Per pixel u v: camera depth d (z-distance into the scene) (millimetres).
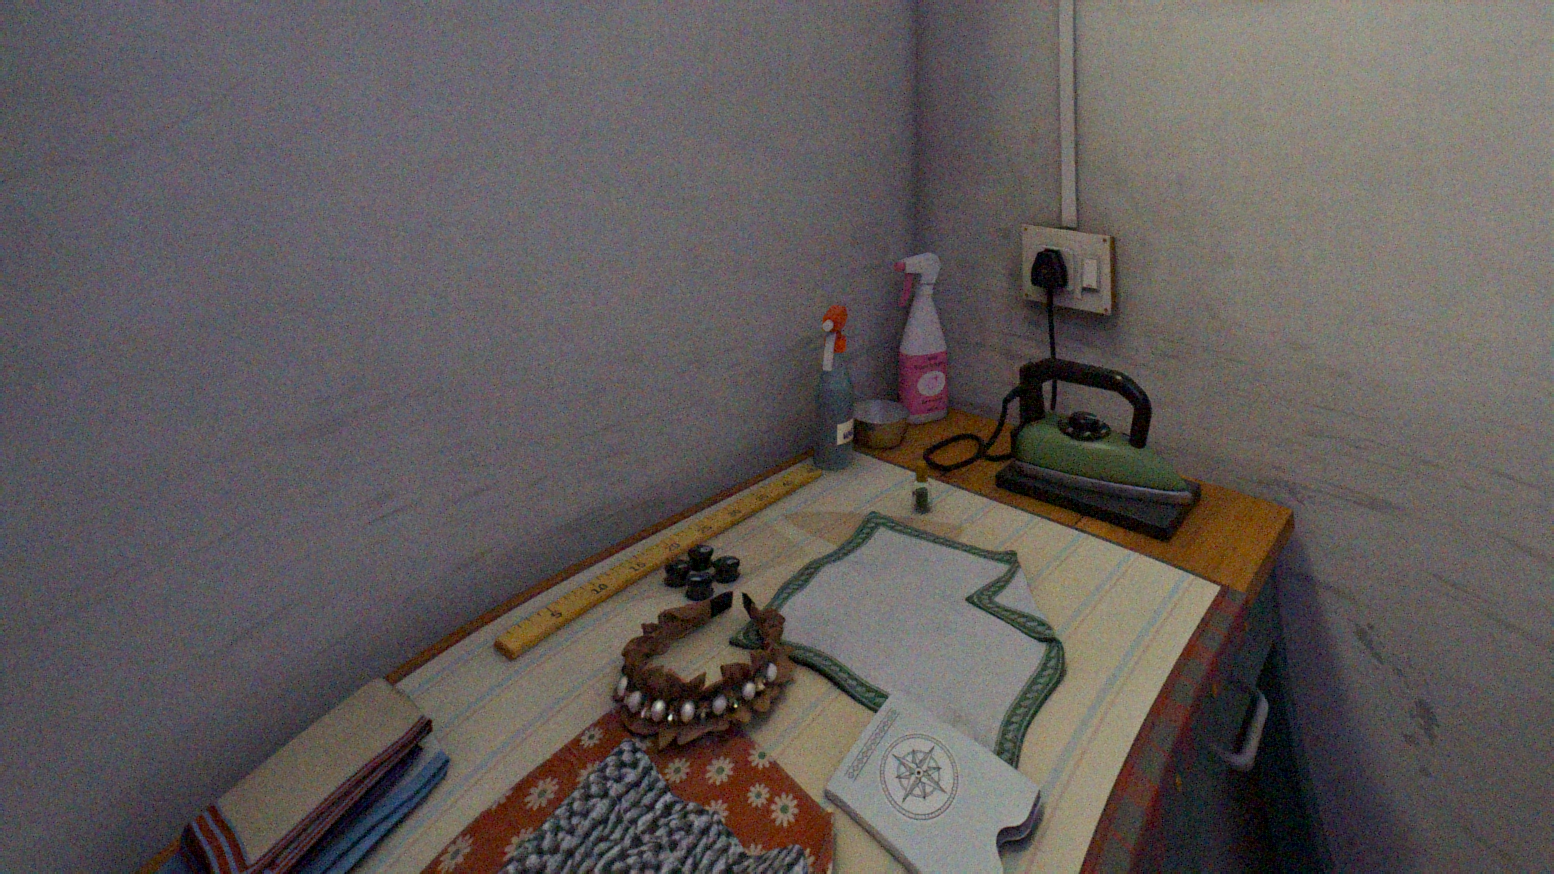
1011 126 1478
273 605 808
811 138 1371
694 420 1168
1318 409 1168
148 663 762
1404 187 1125
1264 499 1202
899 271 1434
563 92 1034
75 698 742
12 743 729
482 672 832
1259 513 1146
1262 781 1140
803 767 722
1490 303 1067
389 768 722
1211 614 925
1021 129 1466
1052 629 869
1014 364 1446
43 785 743
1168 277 1300
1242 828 1222
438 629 908
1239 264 1241
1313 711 1170
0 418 698
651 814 667
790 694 790
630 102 1107
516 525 969
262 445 794
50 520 718
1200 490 1181
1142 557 1015
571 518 1021
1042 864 669
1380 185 1141
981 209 1503
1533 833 1076
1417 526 1104
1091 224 1379
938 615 897
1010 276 1461
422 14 912
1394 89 1139
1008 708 779
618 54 1096
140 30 738
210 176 768
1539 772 1067
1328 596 1156
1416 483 1104
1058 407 1393
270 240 799
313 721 839
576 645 856
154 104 742
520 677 822
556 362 1014
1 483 702
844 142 1434
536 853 641
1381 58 1151
